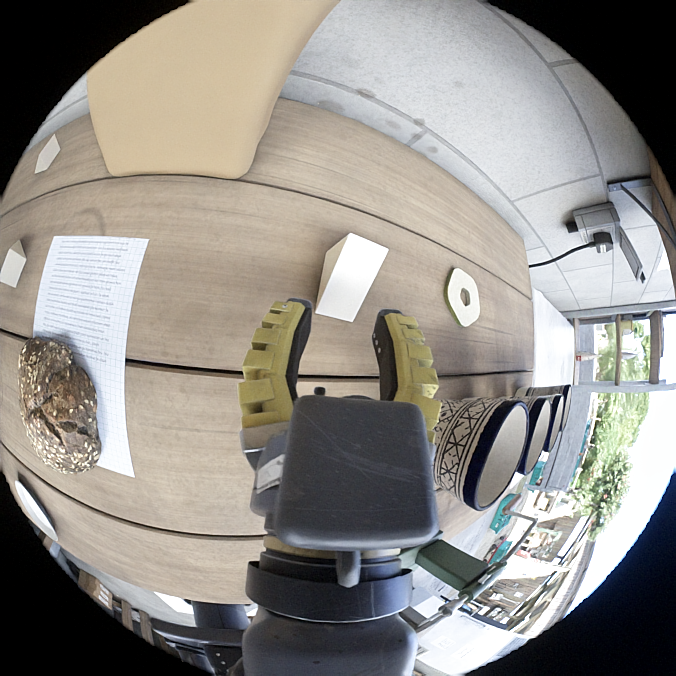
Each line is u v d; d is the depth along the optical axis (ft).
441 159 0.865
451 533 0.861
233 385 0.497
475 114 0.517
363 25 0.200
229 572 0.405
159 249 0.423
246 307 0.518
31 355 0.168
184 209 0.447
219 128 0.308
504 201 1.032
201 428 0.454
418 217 0.779
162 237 0.425
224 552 0.418
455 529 0.875
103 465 0.304
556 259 1.106
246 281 0.519
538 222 1.089
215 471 0.456
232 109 0.262
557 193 0.737
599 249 0.723
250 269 0.524
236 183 0.505
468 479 0.345
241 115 0.283
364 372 0.644
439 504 0.792
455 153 0.795
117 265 0.369
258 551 0.465
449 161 0.863
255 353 0.300
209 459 0.454
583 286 1.761
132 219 0.380
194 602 0.392
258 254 0.533
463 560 0.549
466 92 0.418
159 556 0.307
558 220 0.960
